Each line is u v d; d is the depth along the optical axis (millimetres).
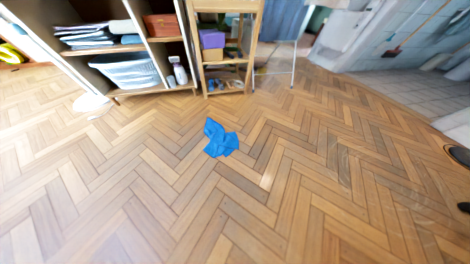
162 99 942
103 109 849
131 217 432
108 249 372
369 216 446
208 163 587
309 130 750
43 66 1395
